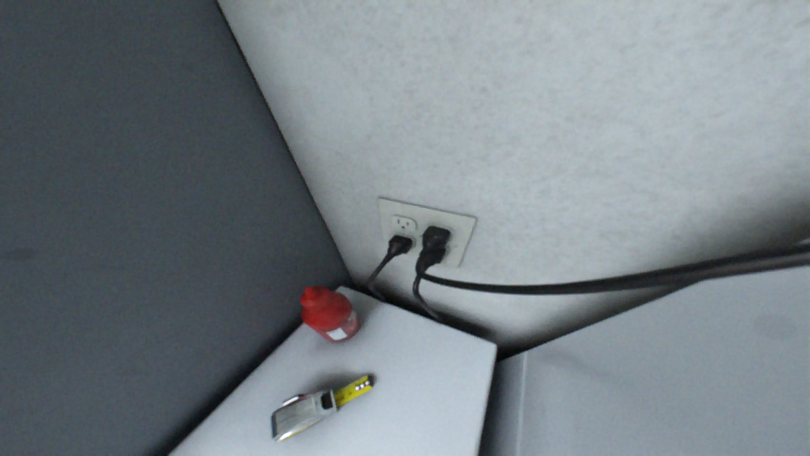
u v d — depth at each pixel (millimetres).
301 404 231
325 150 221
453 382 295
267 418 261
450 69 129
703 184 124
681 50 93
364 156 207
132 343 183
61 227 130
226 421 258
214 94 168
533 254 218
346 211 294
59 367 152
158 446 240
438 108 148
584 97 116
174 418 244
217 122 176
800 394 76
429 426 257
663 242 158
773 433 78
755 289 99
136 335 184
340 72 156
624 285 77
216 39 158
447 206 214
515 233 207
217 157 186
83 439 179
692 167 120
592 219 166
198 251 200
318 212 321
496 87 127
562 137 133
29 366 140
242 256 241
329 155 225
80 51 115
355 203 272
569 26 99
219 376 277
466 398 280
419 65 134
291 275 322
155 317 191
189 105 158
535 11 100
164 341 204
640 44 96
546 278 238
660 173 128
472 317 402
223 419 260
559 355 225
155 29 133
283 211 266
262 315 301
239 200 215
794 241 127
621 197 146
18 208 116
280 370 304
